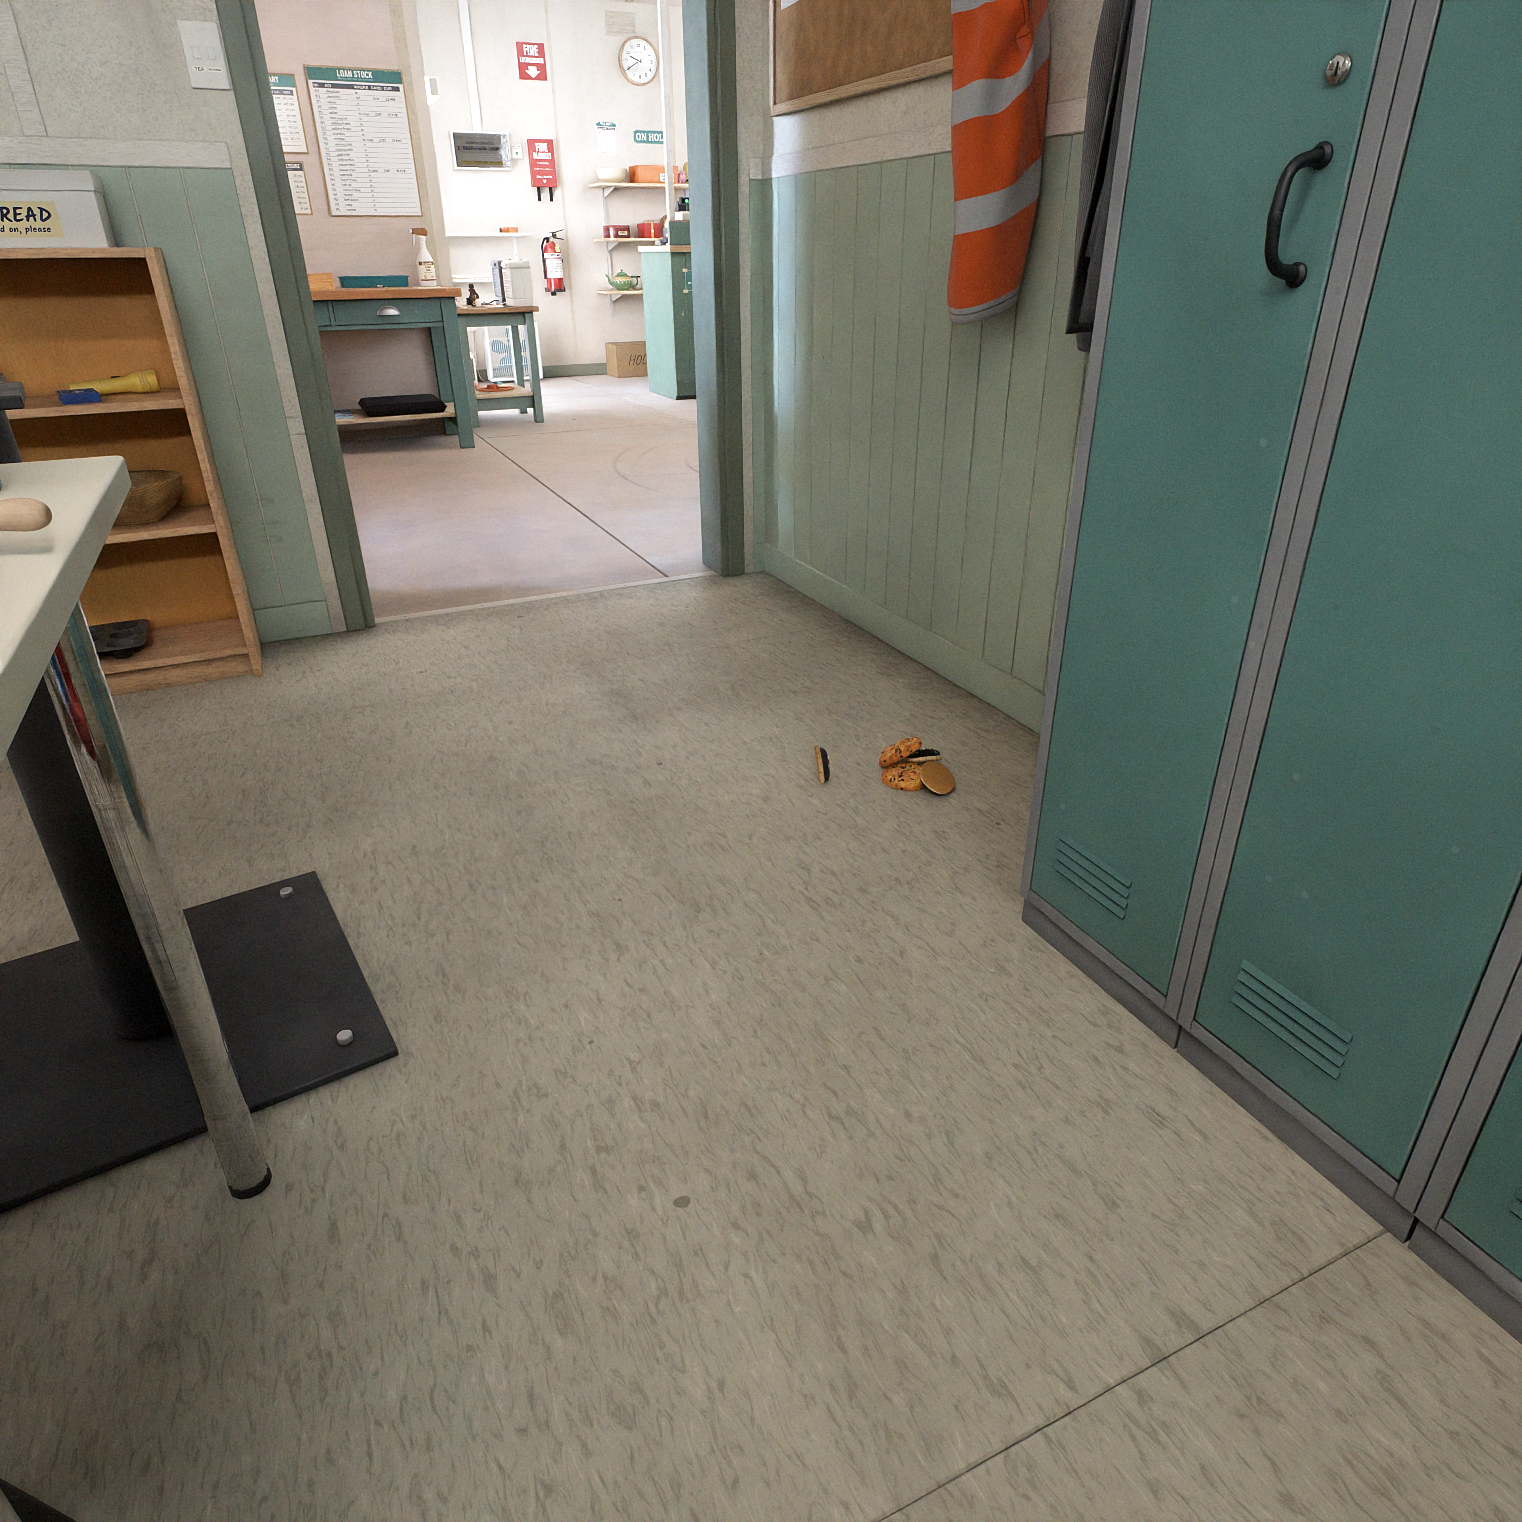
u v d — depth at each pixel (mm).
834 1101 1154
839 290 2365
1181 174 955
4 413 965
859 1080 1183
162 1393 864
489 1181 1058
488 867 1600
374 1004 1290
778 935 1434
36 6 1902
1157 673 1110
